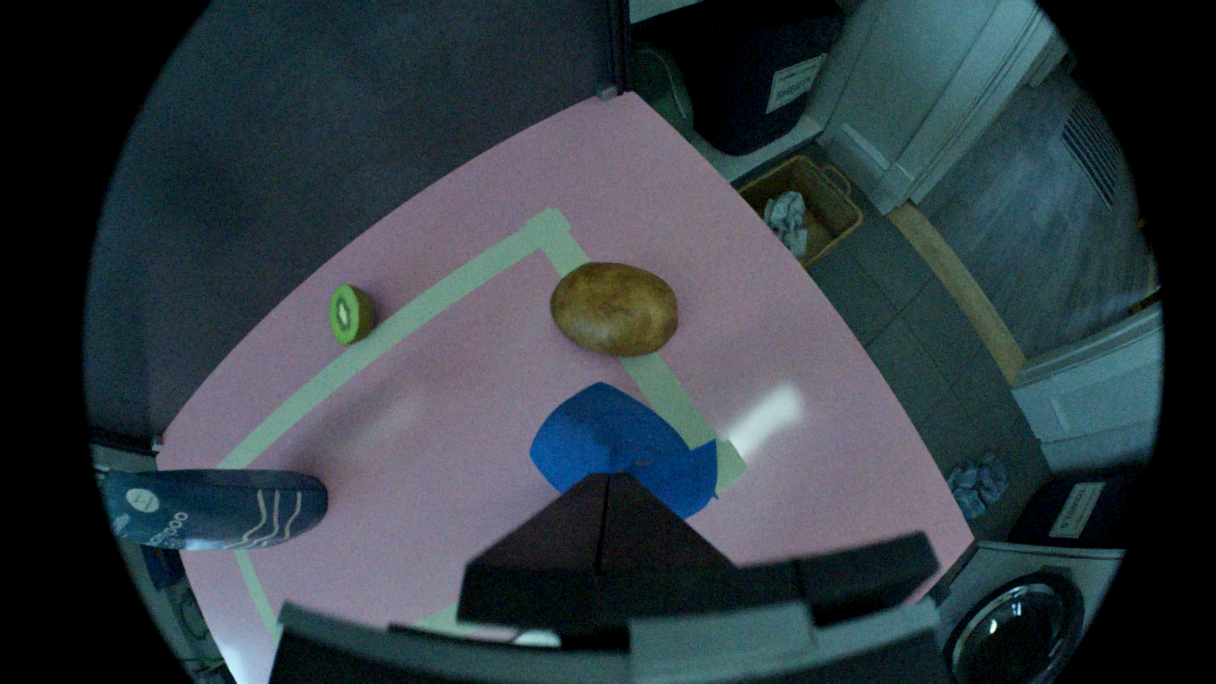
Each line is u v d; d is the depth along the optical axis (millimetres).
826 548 315
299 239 355
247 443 356
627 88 441
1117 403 682
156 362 291
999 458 1112
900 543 50
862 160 1301
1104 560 448
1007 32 508
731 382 356
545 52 356
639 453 172
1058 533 767
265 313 392
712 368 360
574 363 366
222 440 358
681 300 377
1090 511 677
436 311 384
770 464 337
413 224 413
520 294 385
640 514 88
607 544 67
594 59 397
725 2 1027
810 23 803
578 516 87
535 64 364
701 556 60
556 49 359
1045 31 450
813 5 929
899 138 1105
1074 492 814
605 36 373
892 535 312
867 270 1315
